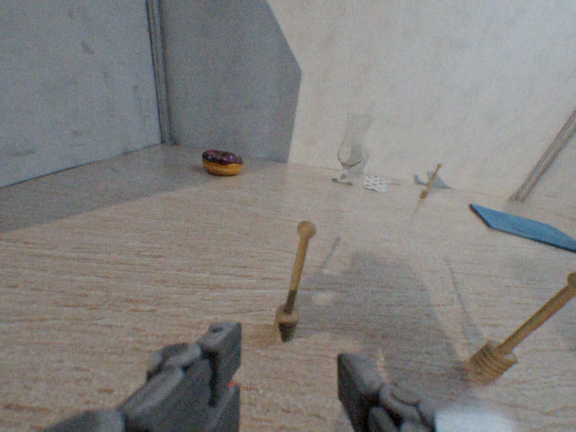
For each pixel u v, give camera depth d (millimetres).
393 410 60
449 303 253
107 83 481
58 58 372
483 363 180
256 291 220
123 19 502
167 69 663
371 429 58
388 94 720
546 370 194
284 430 128
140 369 143
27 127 340
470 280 304
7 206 277
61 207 295
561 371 196
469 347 202
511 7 625
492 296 279
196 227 307
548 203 820
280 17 618
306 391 148
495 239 462
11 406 117
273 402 139
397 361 178
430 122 763
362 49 661
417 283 277
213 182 483
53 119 379
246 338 174
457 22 636
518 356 203
